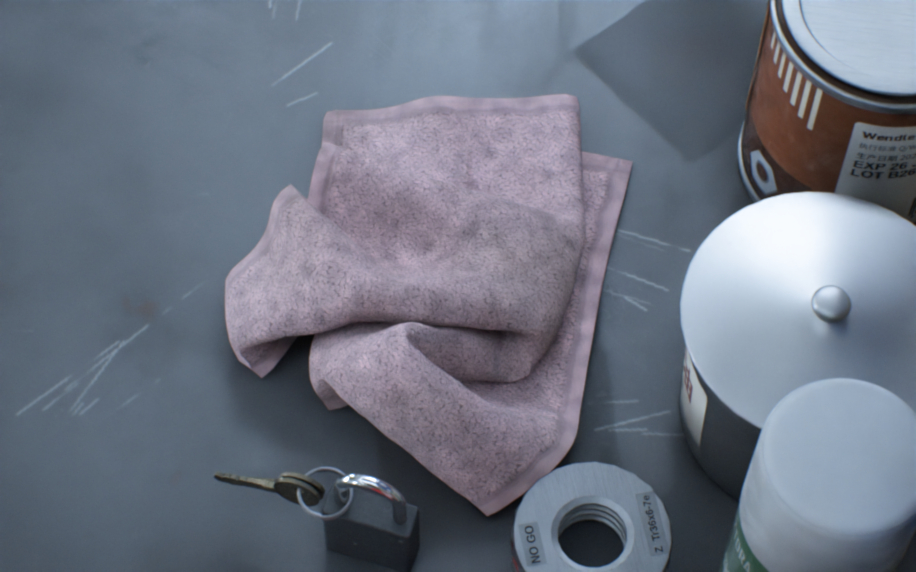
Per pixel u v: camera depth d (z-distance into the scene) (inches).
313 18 42.92
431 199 38.59
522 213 38.69
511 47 42.60
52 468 37.72
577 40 42.71
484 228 38.35
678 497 37.57
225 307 39.00
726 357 34.96
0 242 40.12
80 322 39.25
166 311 39.39
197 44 42.56
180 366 38.80
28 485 37.54
